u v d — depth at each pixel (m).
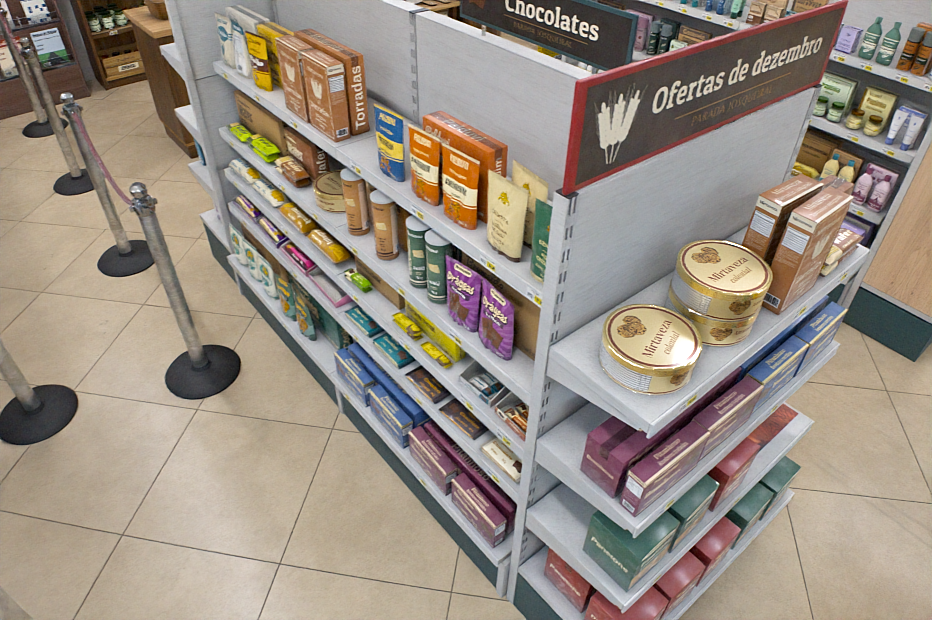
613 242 1.244
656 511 1.341
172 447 2.514
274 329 3.005
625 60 1.388
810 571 2.151
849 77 2.866
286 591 2.080
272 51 2.242
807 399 2.759
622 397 1.187
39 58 4.899
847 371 2.892
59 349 2.921
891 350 3.003
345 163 1.948
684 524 1.504
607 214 1.176
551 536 1.633
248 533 2.238
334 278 2.263
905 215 2.708
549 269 1.183
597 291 1.307
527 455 1.552
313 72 1.910
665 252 1.418
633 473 1.270
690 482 1.397
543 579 1.862
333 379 2.475
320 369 2.656
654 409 1.165
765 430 1.889
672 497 1.367
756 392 1.439
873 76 2.947
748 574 2.144
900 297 2.870
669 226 1.365
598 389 1.218
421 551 2.201
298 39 2.019
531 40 1.583
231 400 2.708
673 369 1.146
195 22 2.452
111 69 5.272
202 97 2.626
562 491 1.724
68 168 4.257
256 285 2.892
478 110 1.828
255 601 2.051
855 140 2.817
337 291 2.434
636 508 1.311
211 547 2.192
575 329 1.332
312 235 2.333
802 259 1.277
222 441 2.542
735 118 1.314
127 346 2.946
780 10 2.892
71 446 2.503
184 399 2.706
